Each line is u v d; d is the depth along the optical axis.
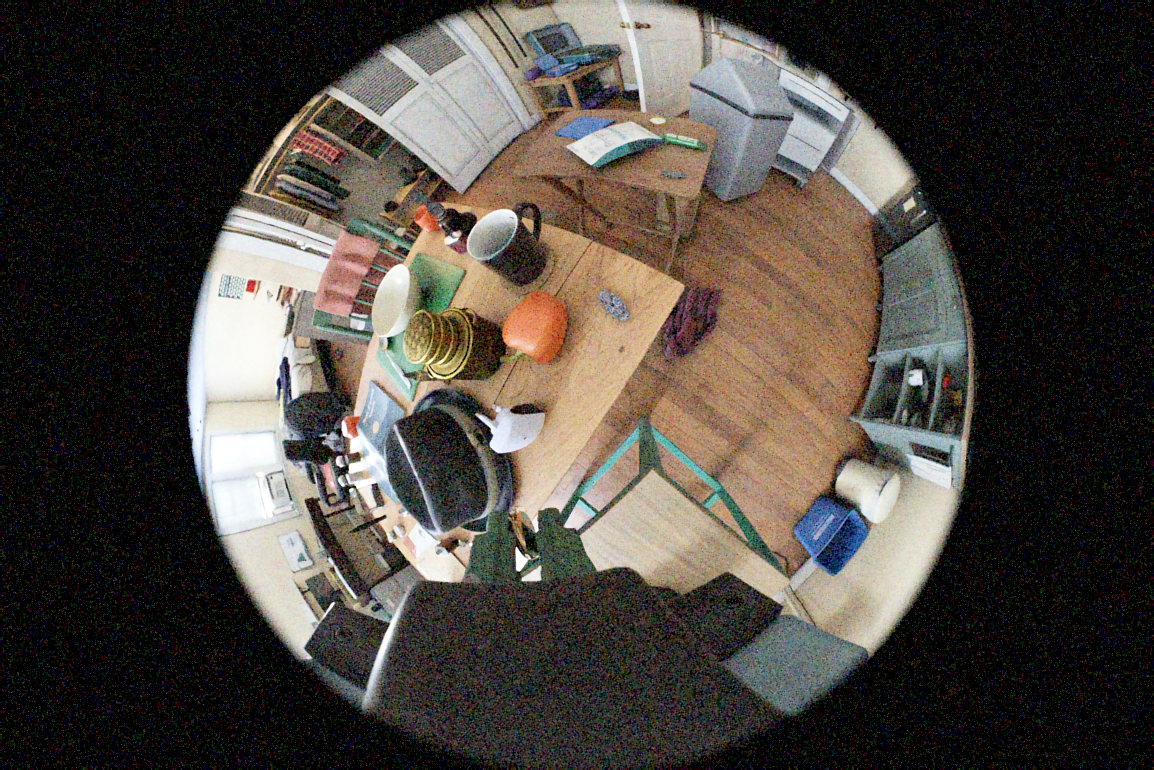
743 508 0.877
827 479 0.739
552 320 0.254
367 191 0.923
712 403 0.928
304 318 0.851
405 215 1.287
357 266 0.454
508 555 0.064
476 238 0.251
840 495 0.646
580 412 0.310
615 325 0.298
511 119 1.004
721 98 0.293
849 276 0.663
